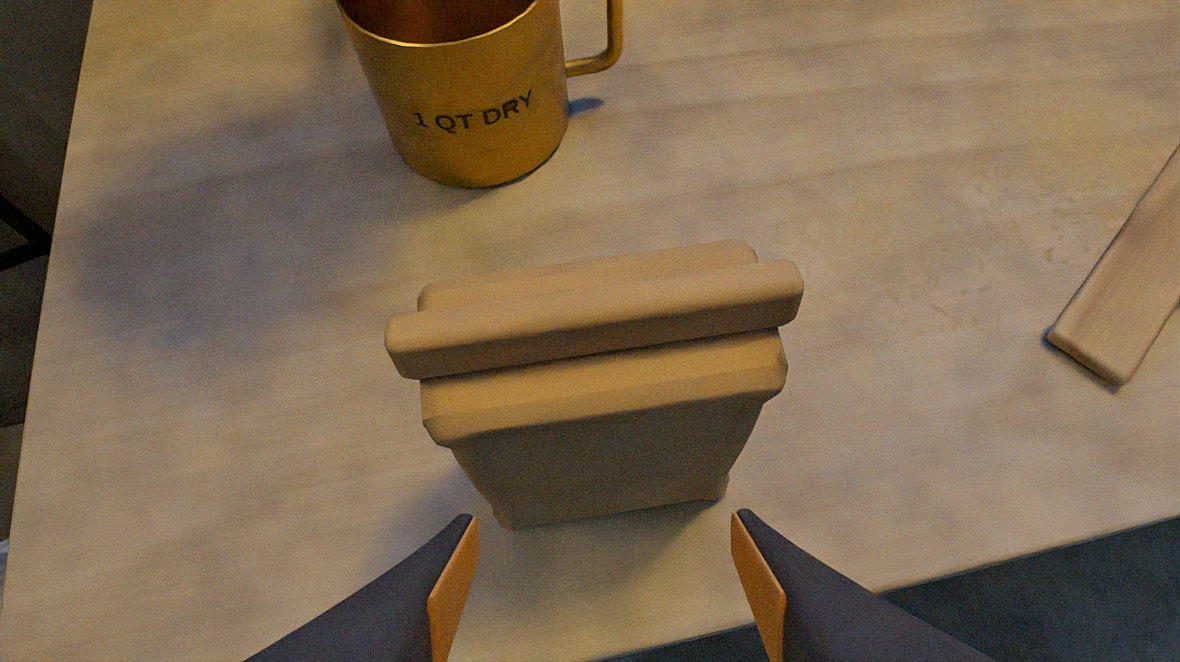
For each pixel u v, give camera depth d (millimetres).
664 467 277
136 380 390
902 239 412
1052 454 354
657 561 339
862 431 363
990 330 385
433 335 203
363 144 458
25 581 344
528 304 206
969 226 414
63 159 820
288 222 433
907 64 472
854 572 333
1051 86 459
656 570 337
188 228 434
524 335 205
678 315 207
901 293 396
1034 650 1120
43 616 337
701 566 337
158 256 426
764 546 133
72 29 682
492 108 380
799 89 465
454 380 219
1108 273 383
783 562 124
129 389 388
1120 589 1154
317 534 350
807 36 486
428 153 412
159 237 432
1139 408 362
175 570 344
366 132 462
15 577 345
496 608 332
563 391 216
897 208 421
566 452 247
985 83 462
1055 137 441
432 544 136
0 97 729
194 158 459
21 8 652
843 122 451
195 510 357
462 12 452
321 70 489
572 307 205
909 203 423
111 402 385
